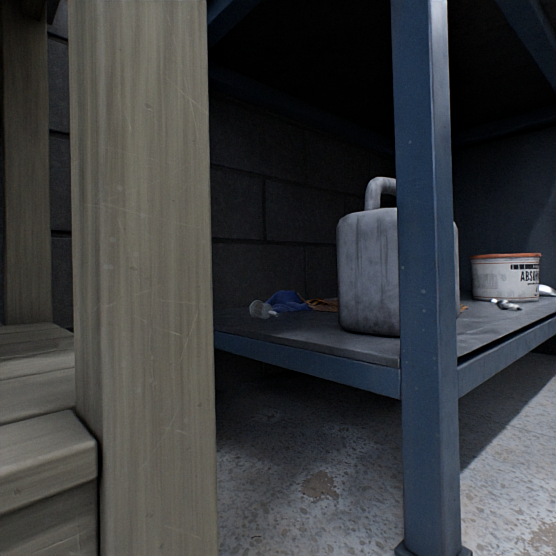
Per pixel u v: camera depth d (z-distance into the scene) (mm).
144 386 184
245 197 1016
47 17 668
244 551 396
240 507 470
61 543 166
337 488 506
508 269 922
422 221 365
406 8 375
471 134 1328
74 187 211
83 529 173
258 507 469
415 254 371
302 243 1177
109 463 172
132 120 183
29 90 603
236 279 989
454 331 378
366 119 1236
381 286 503
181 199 201
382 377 404
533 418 718
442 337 357
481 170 1359
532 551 386
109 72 176
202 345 208
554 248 1192
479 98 1097
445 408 359
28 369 301
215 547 210
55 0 627
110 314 174
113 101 177
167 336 193
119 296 177
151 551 185
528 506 458
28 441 170
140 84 186
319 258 1224
